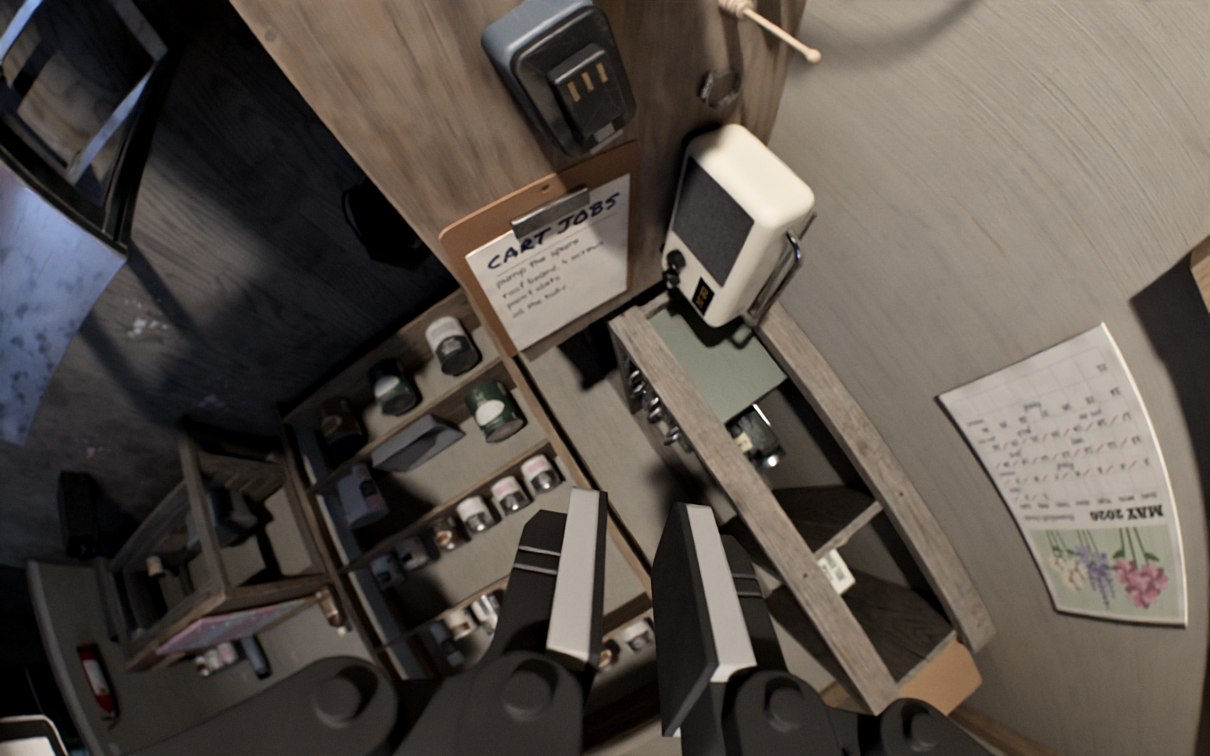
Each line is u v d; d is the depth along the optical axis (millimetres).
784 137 509
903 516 658
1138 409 209
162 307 910
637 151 419
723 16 309
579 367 1868
